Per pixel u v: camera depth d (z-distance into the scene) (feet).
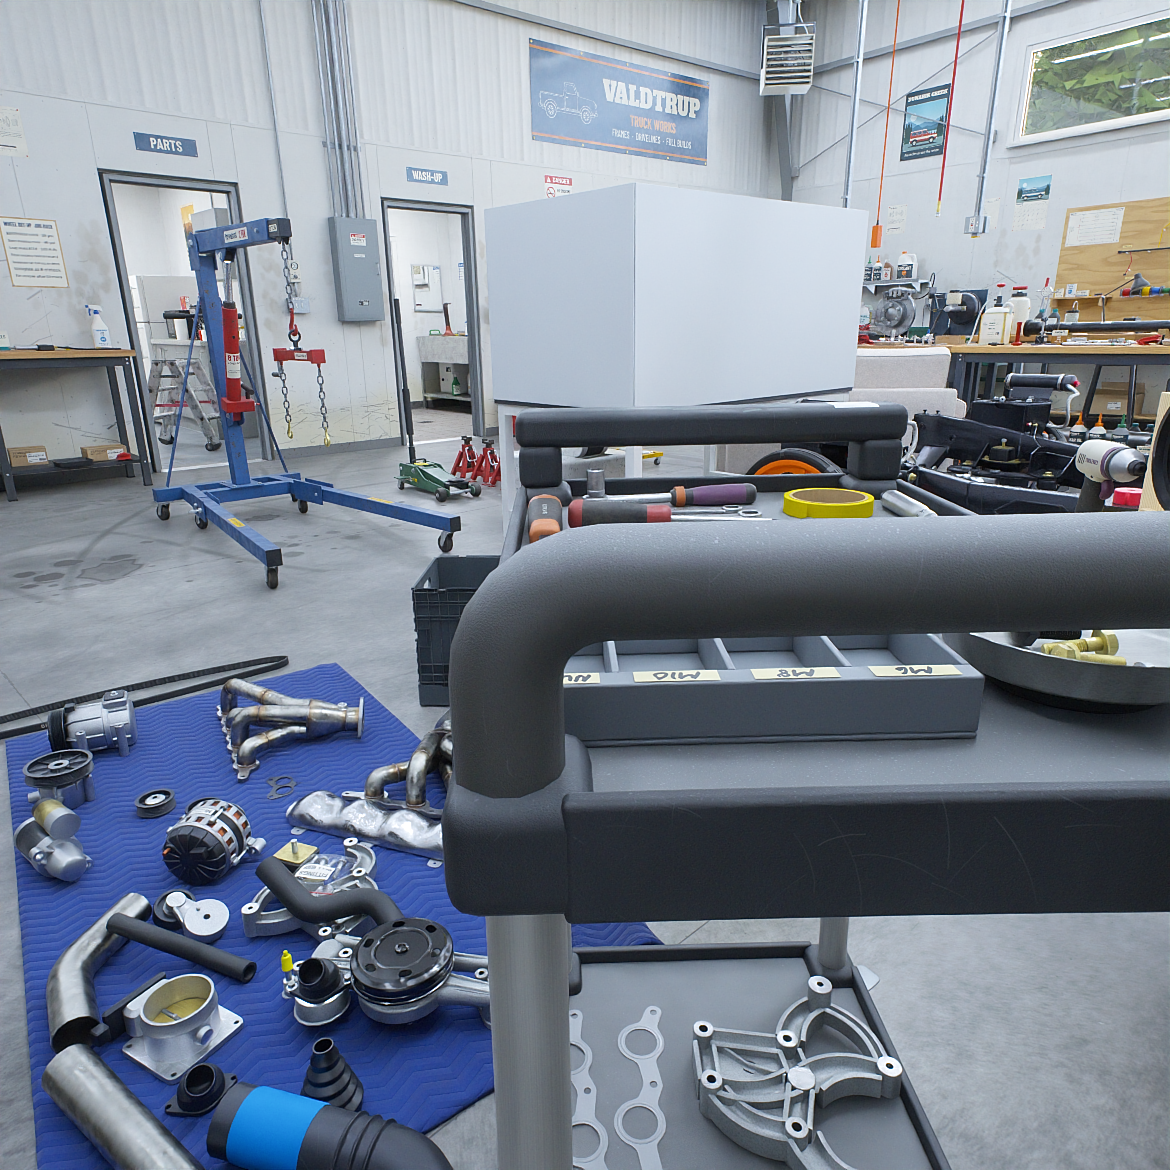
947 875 1.141
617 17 26.879
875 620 1.072
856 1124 3.235
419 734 7.456
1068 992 4.569
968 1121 3.857
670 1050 3.555
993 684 1.591
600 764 1.323
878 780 1.268
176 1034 4.123
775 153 32.506
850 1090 3.295
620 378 10.434
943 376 15.312
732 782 1.267
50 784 6.195
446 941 4.418
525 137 25.641
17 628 10.286
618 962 4.035
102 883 5.540
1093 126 24.691
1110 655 1.571
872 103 29.221
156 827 6.132
